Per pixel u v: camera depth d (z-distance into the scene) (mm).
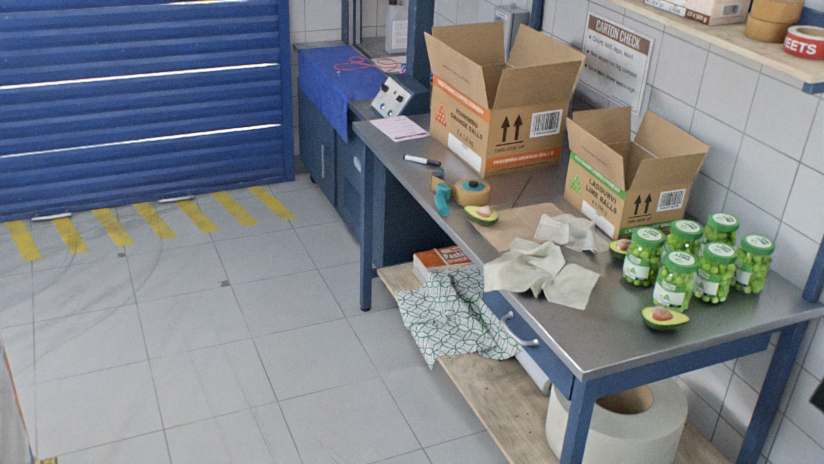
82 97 3757
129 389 2872
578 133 2302
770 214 2150
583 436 1902
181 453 2615
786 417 2217
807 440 2159
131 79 3806
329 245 3815
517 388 2658
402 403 2871
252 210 4086
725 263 1945
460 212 2377
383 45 4067
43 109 3707
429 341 2852
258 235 3868
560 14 2902
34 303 3302
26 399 2804
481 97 2468
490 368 2743
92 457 2583
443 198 2359
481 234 2266
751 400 2330
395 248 3370
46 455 2581
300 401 2857
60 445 2622
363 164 3015
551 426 2402
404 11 3862
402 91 3122
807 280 2025
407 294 3107
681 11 1991
